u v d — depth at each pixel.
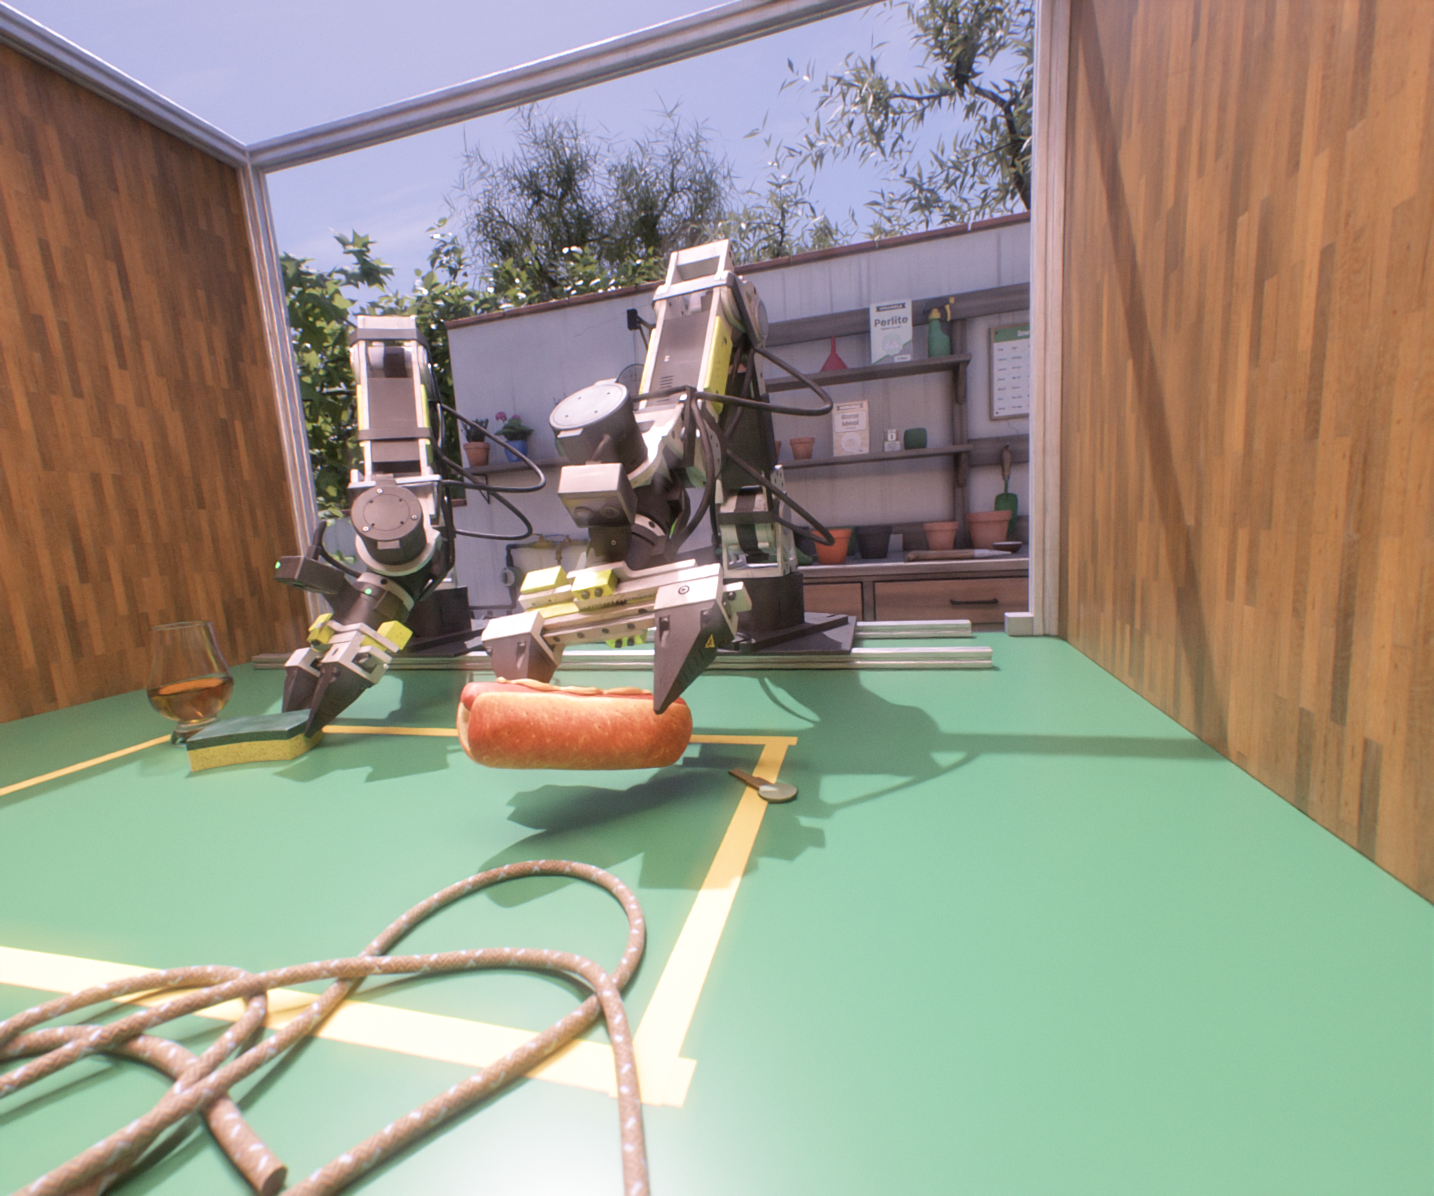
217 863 0.381
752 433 0.742
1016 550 1.912
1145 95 0.535
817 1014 0.235
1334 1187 0.170
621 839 0.377
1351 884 0.291
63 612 0.816
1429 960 0.245
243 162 1.037
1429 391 0.270
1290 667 0.361
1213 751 0.441
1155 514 0.528
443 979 0.268
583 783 0.462
